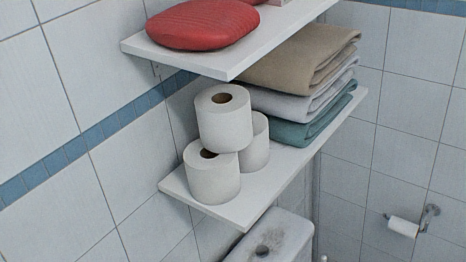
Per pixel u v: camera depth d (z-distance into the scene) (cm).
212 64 66.2
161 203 99.7
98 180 82.0
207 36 65.8
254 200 89.6
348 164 160.7
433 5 113.3
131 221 93.0
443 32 115.4
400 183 150.9
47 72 66.8
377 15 123.8
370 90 138.3
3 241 69.3
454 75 119.8
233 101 84.3
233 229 132.5
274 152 101.6
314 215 188.3
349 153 157.5
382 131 143.9
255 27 71.0
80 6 68.0
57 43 66.7
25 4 61.0
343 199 172.4
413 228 148.0
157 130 91.2
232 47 70.4
